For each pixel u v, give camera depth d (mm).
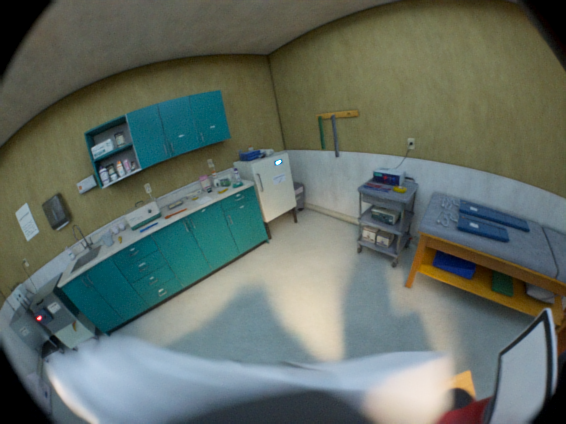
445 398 144
